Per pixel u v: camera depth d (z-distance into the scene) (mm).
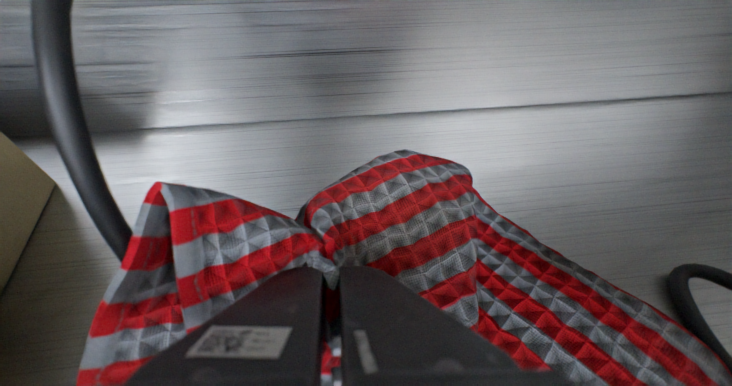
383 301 96
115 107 207
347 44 194
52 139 217
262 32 182
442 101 235
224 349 71
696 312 157
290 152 217
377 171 157
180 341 75
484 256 167
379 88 220
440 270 139
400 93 226
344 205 147
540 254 160
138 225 99
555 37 207
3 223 162
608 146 229
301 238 127
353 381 52
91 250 173
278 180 203
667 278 174
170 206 99
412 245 143
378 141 225
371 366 66
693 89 258
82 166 83
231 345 73
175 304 114
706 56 234
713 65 242
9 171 167
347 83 214
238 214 115
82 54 179
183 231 99
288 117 229
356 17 182
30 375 139
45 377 139
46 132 215
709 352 129
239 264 111
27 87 190
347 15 181
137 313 103
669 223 194
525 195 202
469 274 141
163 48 182
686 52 229
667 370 124
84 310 155
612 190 207
